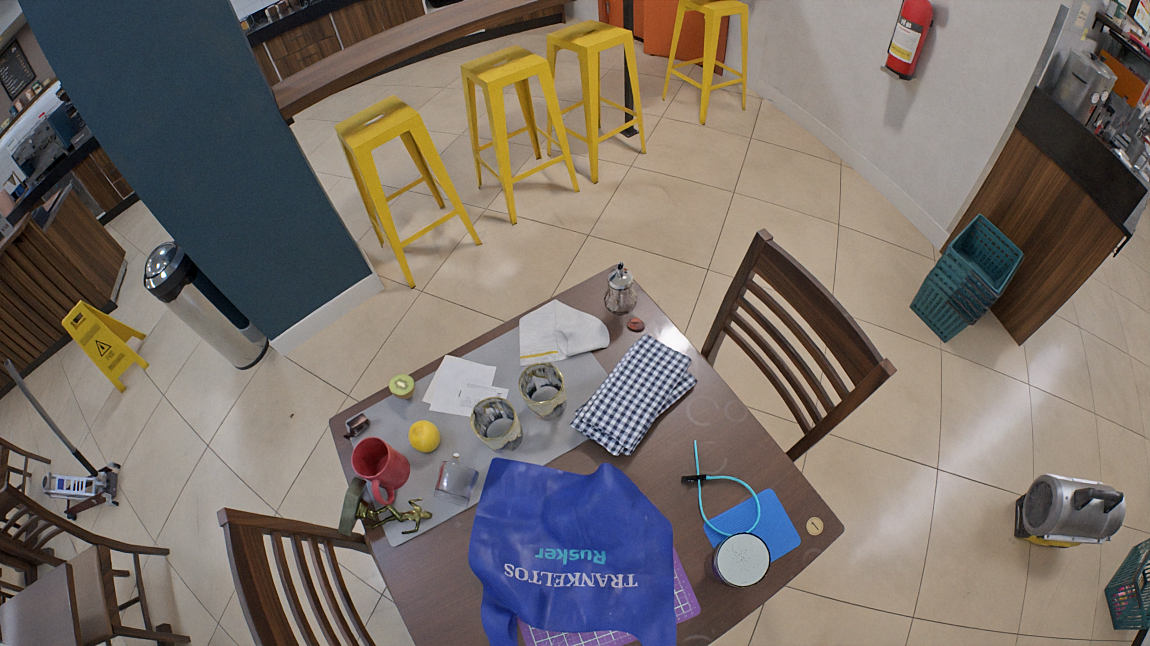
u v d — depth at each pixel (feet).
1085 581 3.093
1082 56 2.772
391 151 9.154
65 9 1.584
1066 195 3.800
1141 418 4.105
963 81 4.770
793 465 2.577
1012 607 3.319
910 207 6.898
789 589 4.101
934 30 4.778
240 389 5.961
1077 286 4.020
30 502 2.262
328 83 4.209
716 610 2.145
